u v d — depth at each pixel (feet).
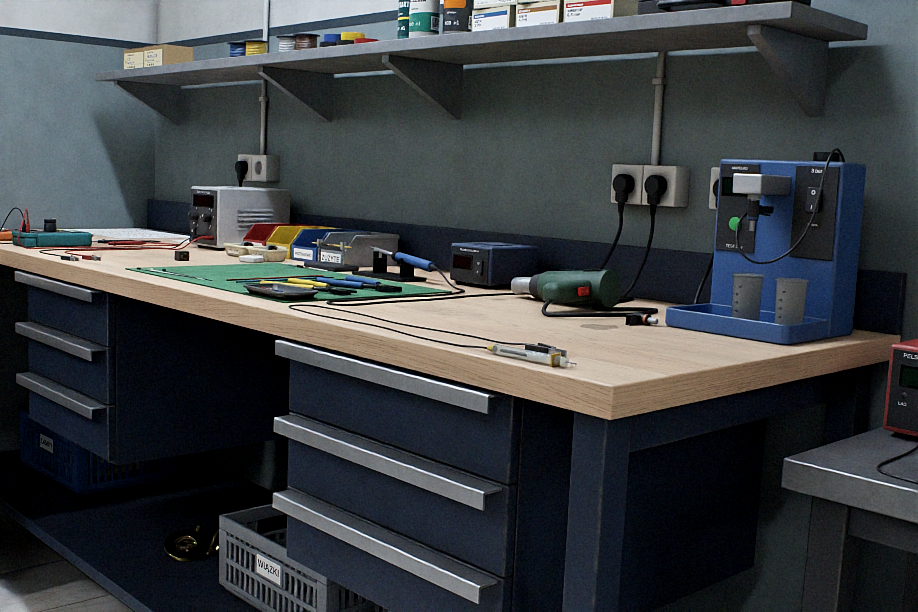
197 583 7.469
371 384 4.944
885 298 5.419
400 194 8.456
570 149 7.109
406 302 5.889
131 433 7.288
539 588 4.526
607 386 3.762
